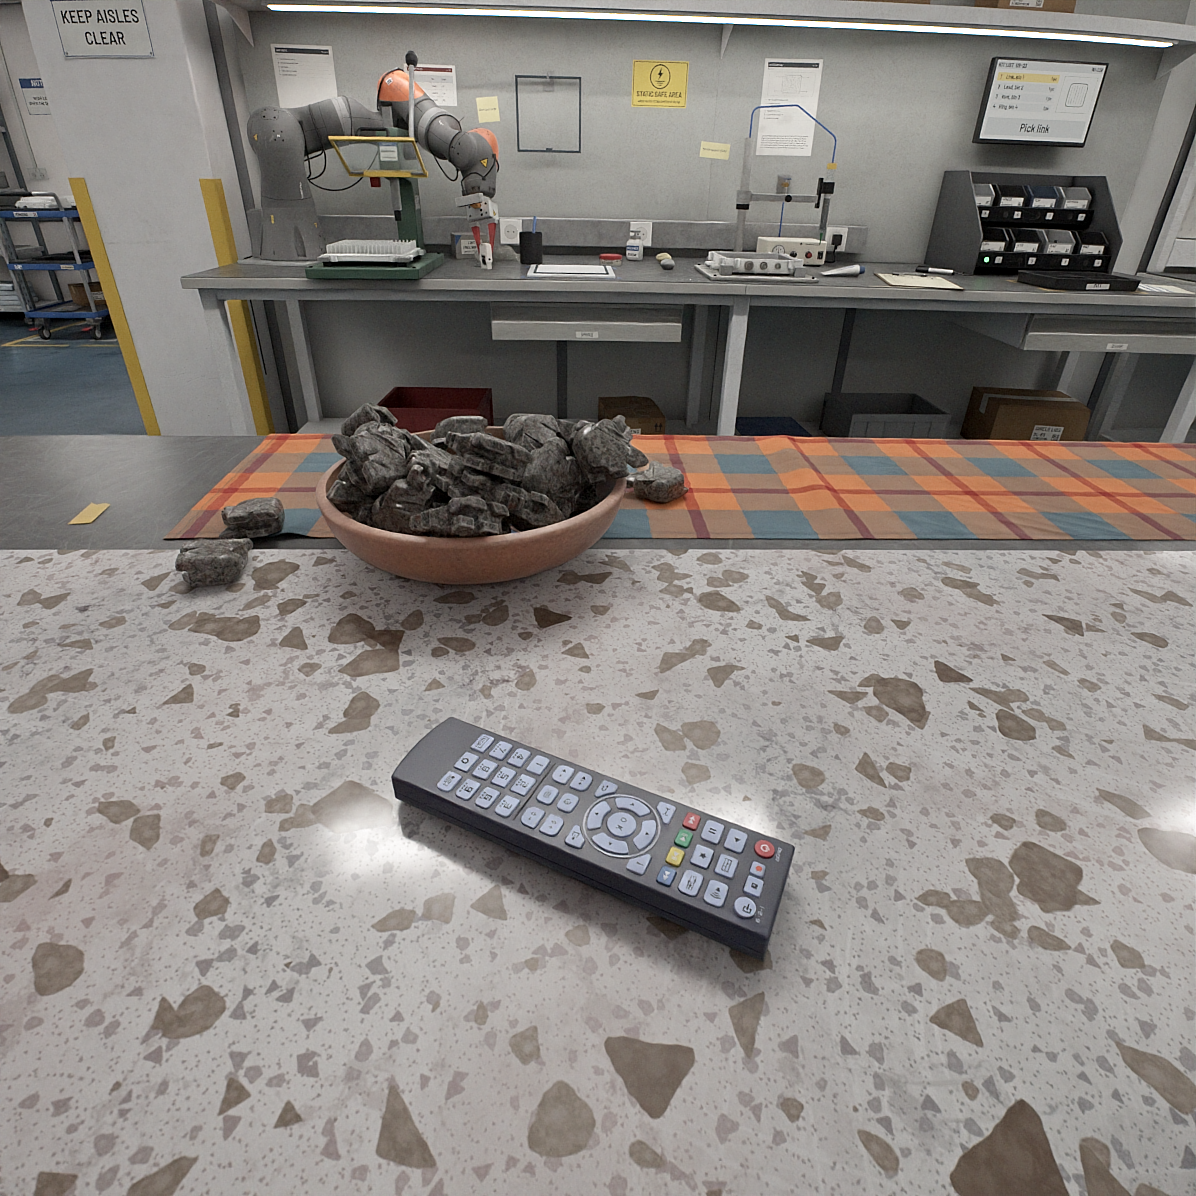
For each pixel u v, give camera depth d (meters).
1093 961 0.272
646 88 2.434
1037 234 2.430
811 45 2.385
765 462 0.751
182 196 2.401
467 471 0.455
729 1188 0.209
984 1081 0.235
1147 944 0.279
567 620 0.478
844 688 0.419
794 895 0.297
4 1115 0.219
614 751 0.370
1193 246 2.703
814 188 2.613
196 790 0.340
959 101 2.482
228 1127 0.219
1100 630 0.479
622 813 0.306
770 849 0.291
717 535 0.596
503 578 0.475
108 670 0.420
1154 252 2.748
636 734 0.382
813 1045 0.244
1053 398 2.730
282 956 0.269
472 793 0.314
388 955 0.270
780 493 0.678
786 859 0.288
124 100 2.254
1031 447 0.815
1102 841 0.323
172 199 2.405
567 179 2.572
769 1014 0.254
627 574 0.534
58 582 0.508
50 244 5.620
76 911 0.283
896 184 2.613
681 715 0.396
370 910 0.287
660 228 2.632
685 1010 0.254
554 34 2.347
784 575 0.537
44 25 2.141
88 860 0.304
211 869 0.302
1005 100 2.410
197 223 2.446
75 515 0.610
